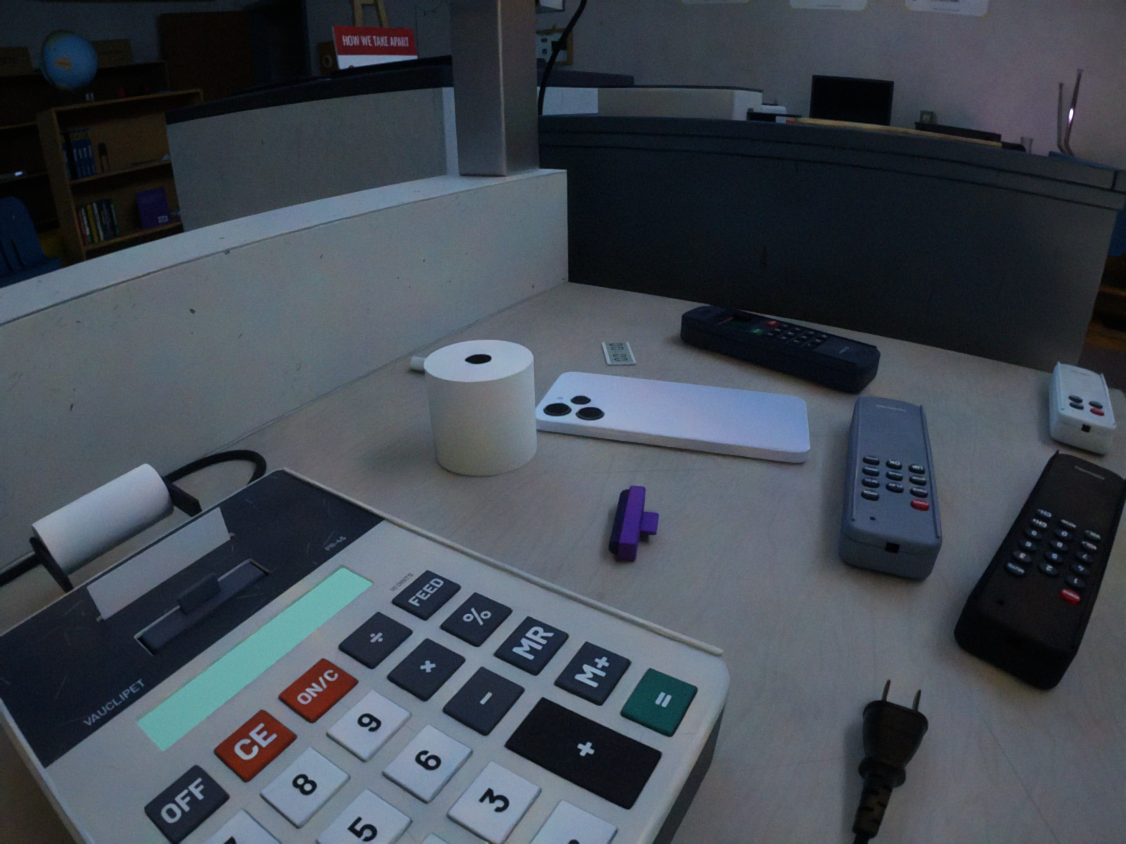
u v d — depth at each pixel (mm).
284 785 139
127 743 145
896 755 175
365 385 454
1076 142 2668
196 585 192
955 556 275
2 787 164
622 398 410
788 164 577
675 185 646
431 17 4326
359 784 142
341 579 212
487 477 344
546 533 301
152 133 3232
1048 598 215
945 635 232
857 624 242
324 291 414
